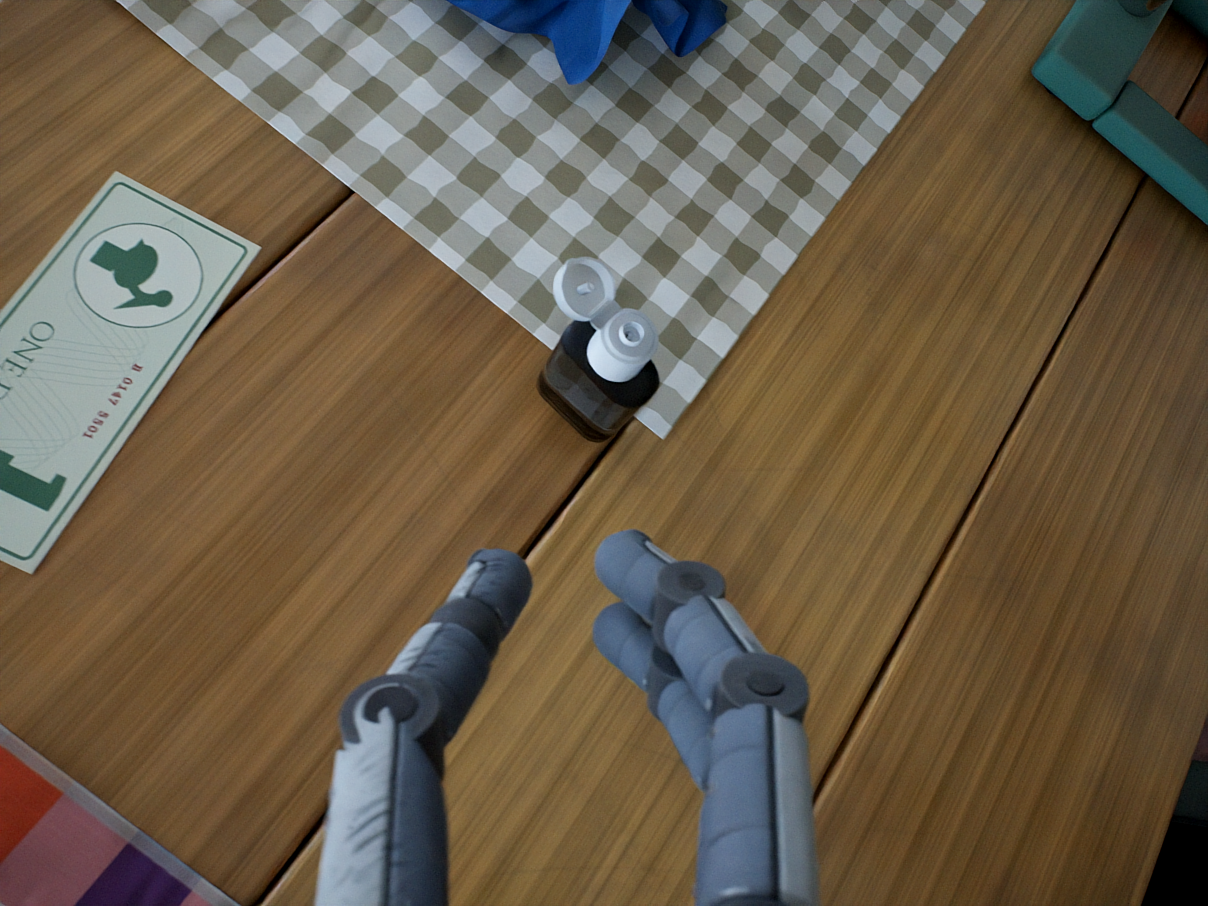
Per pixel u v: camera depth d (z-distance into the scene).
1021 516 0.435
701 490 0.392
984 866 0.379
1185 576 0.453
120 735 0.305
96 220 0.351
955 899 0.371
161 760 0.306
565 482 0.375
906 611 0.403
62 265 0.343
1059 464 0.451
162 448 0.335
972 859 0.378
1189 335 0.503
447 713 0.180
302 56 0.396
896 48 0.501
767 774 0.148
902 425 0.431
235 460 0.341
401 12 0.417
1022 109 0.516
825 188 0.458
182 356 0.346
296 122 0.386
